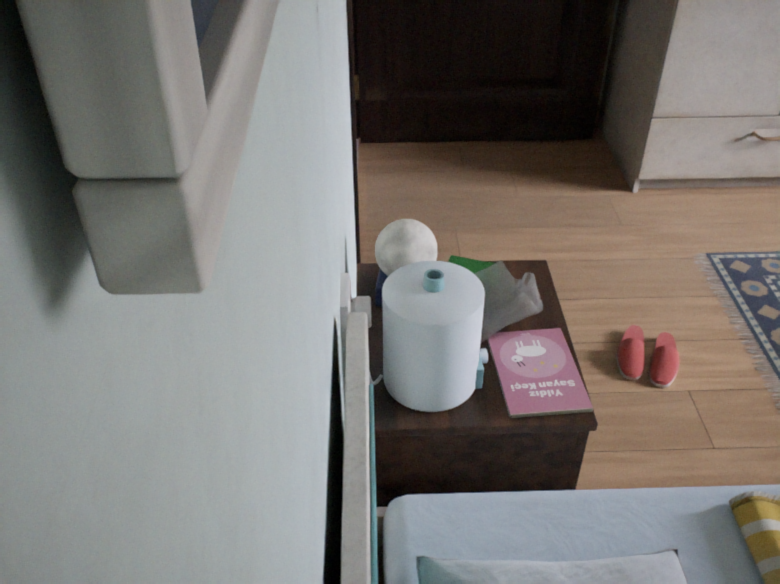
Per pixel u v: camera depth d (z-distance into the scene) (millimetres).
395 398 1254
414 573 1100
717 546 1132
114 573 148
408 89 2957
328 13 992
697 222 2649
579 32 2821
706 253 2507
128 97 105
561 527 1158
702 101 2561
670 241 2562
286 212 458
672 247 2536
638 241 2563
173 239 119
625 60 2844
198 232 121
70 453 128
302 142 576
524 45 2853
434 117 3020
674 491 1213
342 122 1402
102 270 123
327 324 830
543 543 1137
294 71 526
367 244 2555
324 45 887
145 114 106
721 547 1131
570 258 2491
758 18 2392
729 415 1967
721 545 1133
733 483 1804
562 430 1233
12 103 110
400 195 2791
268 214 379
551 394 1263
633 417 1963
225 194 143
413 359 1173
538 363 1319
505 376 1295
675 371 2056
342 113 1412
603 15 2788
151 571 172
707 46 2444
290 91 497
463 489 1337
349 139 1834
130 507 159
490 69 2907
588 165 2954
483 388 1287
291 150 495
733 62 2479
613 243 2554
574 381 1285
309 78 656
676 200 2758
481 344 1371
